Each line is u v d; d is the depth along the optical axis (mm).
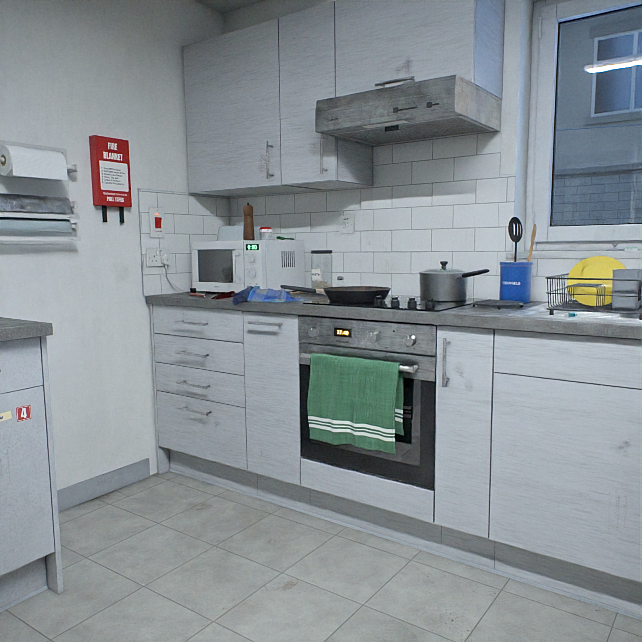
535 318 1844
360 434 2188
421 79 2264
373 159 2775
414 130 2401
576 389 1793
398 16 2291
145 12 2812
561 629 1777
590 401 1774
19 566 1868
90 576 2089
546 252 2364
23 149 2282
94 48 2611
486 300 2272
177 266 3059
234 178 2873
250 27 2716
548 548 1897
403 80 2264
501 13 2337
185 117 3047
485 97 2267
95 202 2638
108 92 2680
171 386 2889
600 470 1779
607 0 2261
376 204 2791
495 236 2480
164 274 2994
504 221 2452
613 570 1789
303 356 2314
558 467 1850
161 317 2877
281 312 2405
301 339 2388
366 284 2871
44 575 2008
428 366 2072
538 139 2459
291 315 2405
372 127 2306
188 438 2858
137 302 2881
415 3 2246
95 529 2438
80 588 2017
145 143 2859
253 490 2731
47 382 1901
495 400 1945
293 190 2992
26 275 2430
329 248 2974
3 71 2307
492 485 1983
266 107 2712
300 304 2374
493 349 1936
